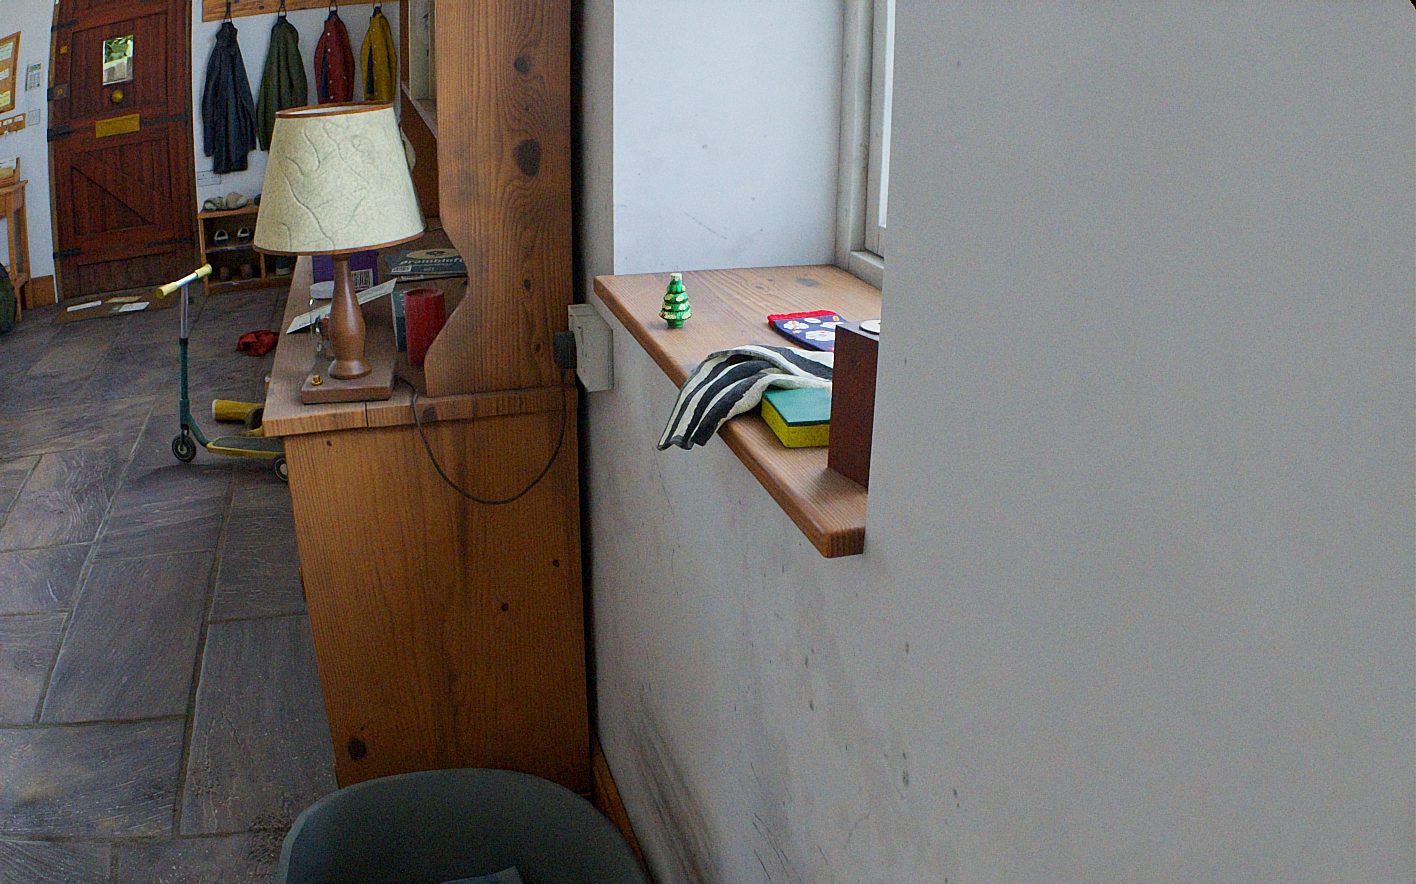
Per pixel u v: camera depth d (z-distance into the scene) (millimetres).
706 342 1204
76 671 2412
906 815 763
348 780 1861
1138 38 440
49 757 2085
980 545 636
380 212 1517
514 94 1536
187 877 1820
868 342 818
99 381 4464
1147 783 492
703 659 1250
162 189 5889
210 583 2868
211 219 5983
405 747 1870
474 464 1718
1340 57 323
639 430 1440
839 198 1538
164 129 5740
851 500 834
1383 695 340
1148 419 476
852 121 1465
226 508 3309
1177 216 438
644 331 1245
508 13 1488
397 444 1669
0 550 2963
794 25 1436
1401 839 320
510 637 1850
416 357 1802
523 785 1788
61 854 1803
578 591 1856
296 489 1645
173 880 1806
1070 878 560
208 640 2597
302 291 2294
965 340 629
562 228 1632
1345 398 355
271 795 2072
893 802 784
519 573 1811
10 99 5245
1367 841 341
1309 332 370
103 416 4056
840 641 856
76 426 3952
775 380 985
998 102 561
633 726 1682
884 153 1444
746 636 1088
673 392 1260
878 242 1490
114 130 5628
